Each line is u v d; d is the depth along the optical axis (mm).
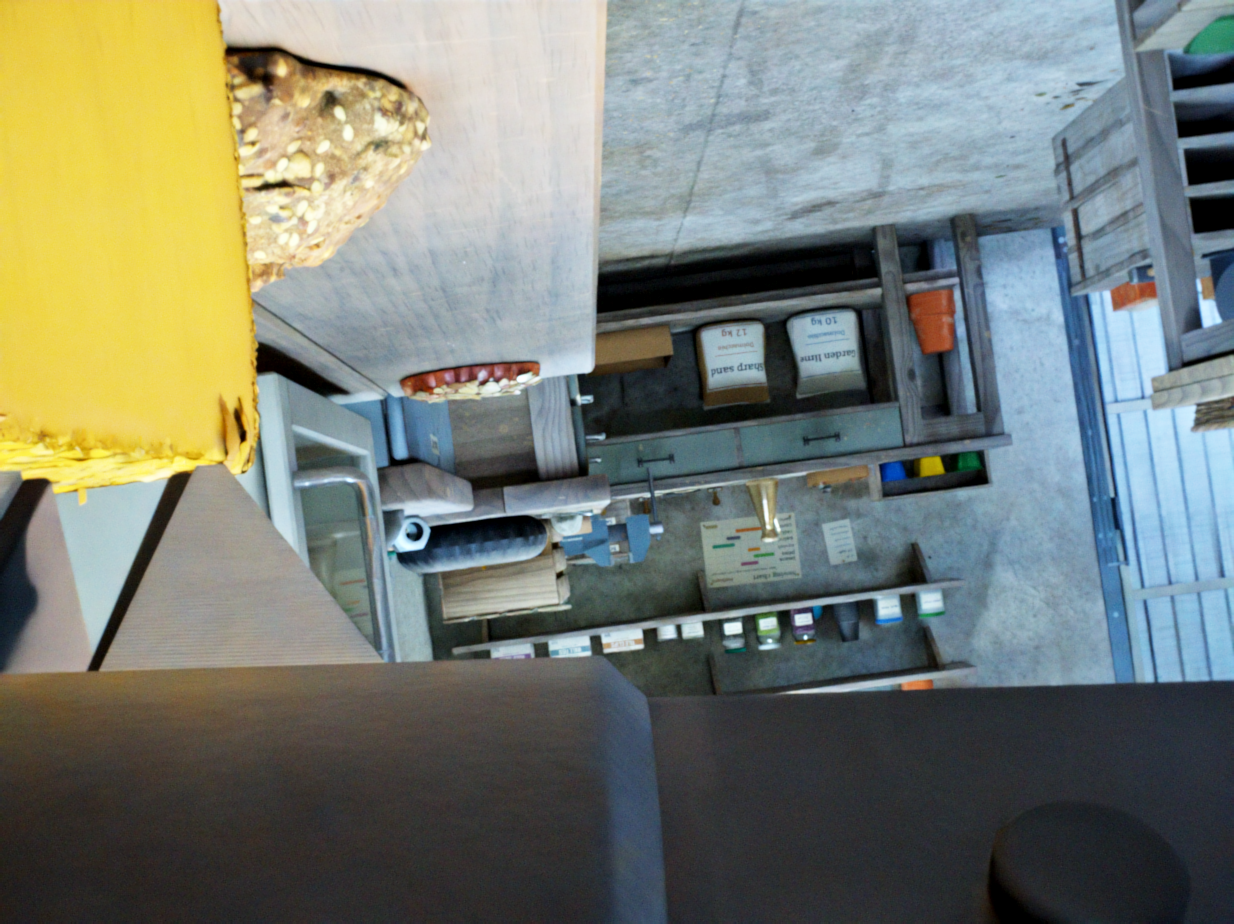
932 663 5961
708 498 6065
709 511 6063
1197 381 2877
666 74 3321
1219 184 3679
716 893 51
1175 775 55
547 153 511
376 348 929
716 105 3627
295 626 91
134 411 227
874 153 4363
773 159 4271
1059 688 59
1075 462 6090
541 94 442
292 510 820
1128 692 59
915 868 52
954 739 57
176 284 249
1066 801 52
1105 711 58
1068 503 6083
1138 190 3866
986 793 55
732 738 57
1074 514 6082
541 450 2541
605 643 5867
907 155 4447
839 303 5710
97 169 226
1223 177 3987
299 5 347
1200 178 4134
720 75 3383
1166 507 6156
